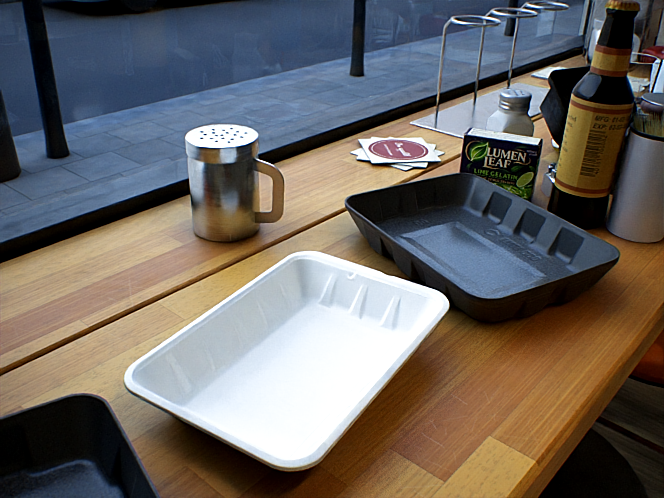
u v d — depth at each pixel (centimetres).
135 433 43.1
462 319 55.7
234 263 63.7
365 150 89.6
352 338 52.4
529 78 130.3
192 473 40.3
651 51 132.2
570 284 56.0
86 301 56.6
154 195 74.1
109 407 39.8
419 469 41.0
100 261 62.7
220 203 64.4
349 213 66.8
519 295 52.8
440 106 111.2
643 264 64.8
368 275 55.0
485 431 44.1
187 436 43.0
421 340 47.2
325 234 68.7
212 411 44.7
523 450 42.6
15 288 58.1
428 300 52.3
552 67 137.5
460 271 62.2
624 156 67.6
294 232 69.3
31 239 64.4
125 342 51.6
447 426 44.4
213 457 41.5
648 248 67.8
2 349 50.5
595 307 57.8
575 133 67.2
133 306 56.2
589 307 57.8
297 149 89.9
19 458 39.5
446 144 94.4
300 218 72.0
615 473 78.0
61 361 49.3
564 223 64.5
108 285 59.0
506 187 76.7
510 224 69.4
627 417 181.9
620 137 66.4
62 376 47.8
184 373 46.0
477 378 48.9
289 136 91.0
